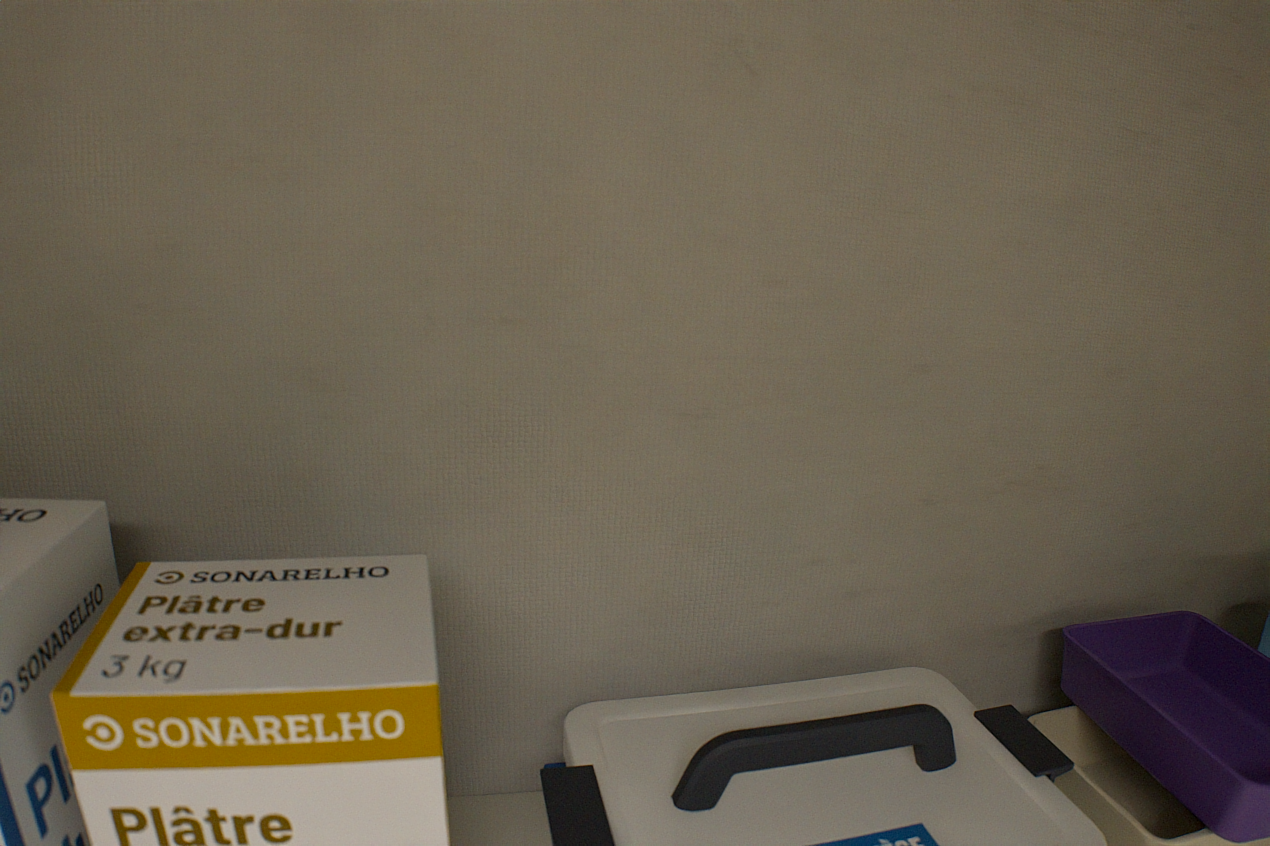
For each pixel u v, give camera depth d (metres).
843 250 0.476
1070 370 0.534
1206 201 0.526
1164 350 0.550
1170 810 0.487
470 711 0.502
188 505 0.432
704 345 0.472
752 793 0.405
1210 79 0.502
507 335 0.447
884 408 0.508
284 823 0.294
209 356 0.415
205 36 0.374
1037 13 0.463
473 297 0.438
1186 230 0.528
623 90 0.426
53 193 0.375
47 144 0.368
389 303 0.429
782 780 0.416
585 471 0.477
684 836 0.373
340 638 0.319
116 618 0.314
